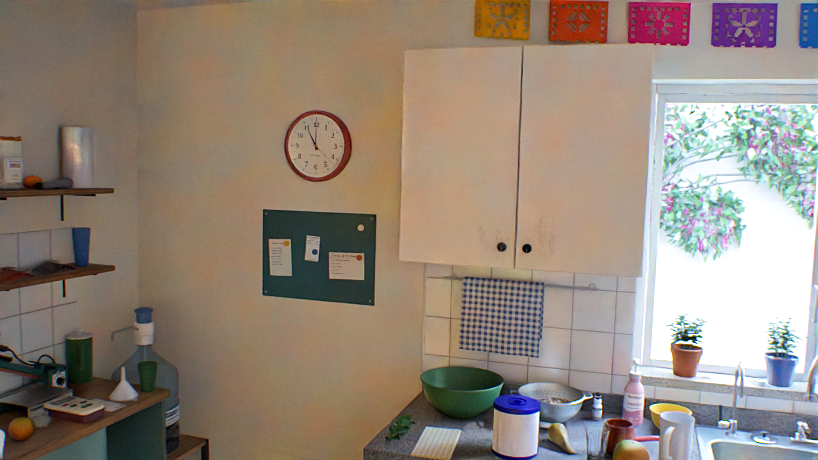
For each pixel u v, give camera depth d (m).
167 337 3.060
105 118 2.836
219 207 2.919
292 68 2.760
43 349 2.583
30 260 2.506
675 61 2.306
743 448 2.187
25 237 2.480
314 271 2.793
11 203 2.418
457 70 2.213
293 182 2.798
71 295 2.706
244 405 2.959
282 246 2.830
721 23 2.238
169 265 3.025
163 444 2.633
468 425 2.311
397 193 2.660
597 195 2.105
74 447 2.184
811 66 2.174
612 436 2.053
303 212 2.788
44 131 2.540
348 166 2.716
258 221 2.864
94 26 2.744
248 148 2.852
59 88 2.595
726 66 2.256
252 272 2.892
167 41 2.938
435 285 2.636
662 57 2.318
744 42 2.232
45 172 2.556
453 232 2.260
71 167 2.540
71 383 2.646
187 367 3.038
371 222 2.697
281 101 2.787
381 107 2.653
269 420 2.925
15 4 2.378
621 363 2.438
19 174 2.312
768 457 2.163
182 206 2.978
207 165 2.922
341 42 2.684
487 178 2.210
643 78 2.035
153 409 2.633
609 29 2.365
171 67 2.942
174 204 2.991
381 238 2.696
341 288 2.761
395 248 2.680
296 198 2.799
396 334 2.708
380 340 2.731
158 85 2.970
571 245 2.142
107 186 2.871
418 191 2.287
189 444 2.943
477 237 2.236
